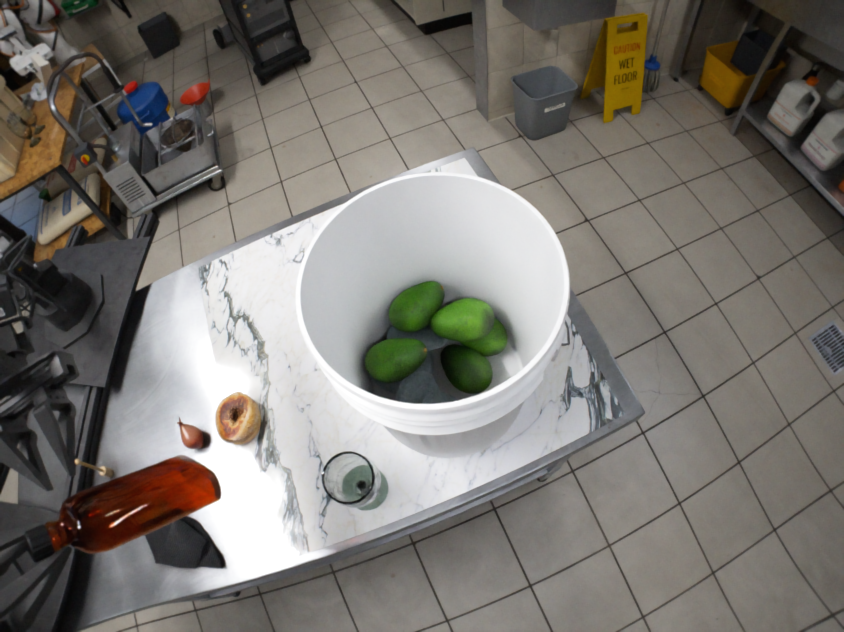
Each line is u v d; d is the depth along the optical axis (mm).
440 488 761
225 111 2739
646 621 1300
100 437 862
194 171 2210
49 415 368
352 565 1519
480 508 1566
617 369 817
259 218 2263
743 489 1447
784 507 1386
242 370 897
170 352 935
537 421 793
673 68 2473
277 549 737
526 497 1564
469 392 789
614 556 1428
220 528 761
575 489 1554
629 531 1458
